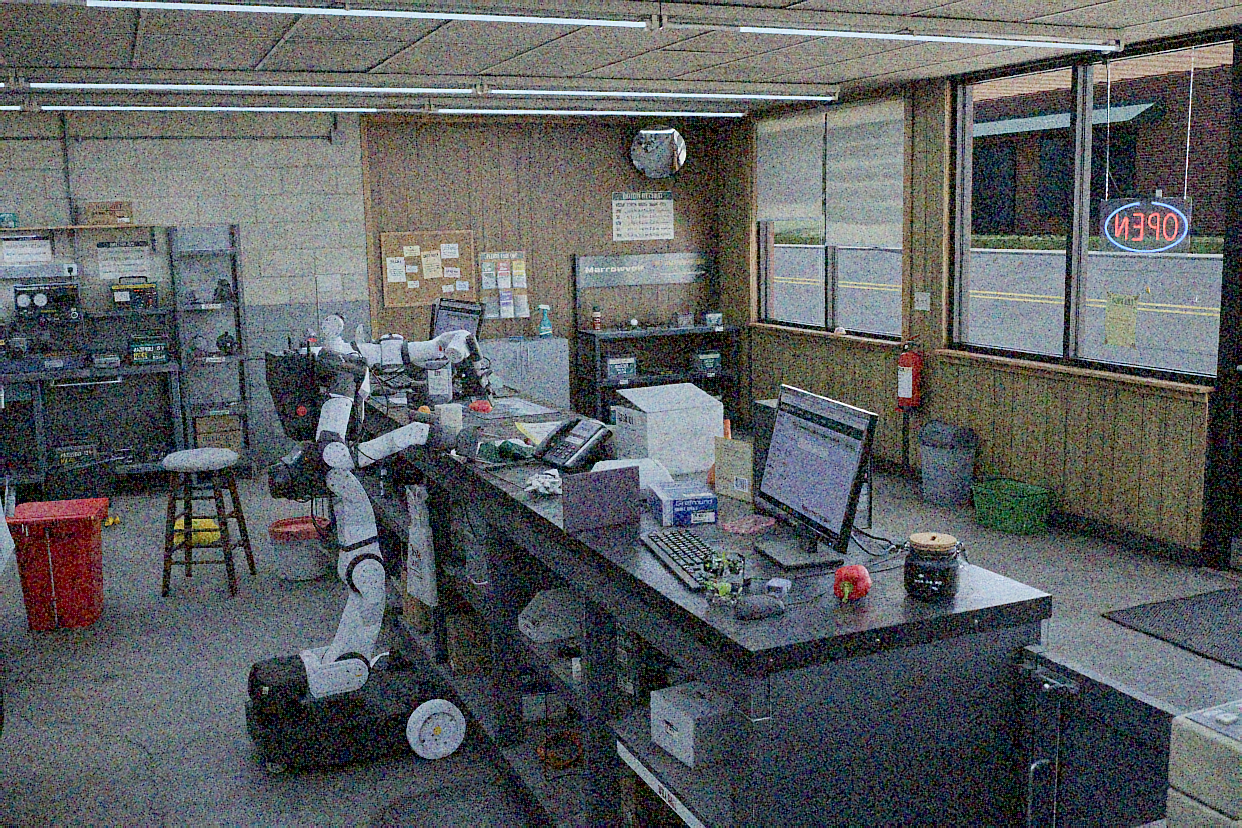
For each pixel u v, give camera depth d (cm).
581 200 987.1
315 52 578.7
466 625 453.9
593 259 995.7
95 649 519.7
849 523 257.9
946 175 755.7
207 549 679.2
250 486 842.6
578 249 992.0
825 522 266.9
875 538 294.5
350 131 906.4
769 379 980.6
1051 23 541.9
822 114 883.0
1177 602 544.6
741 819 233.3
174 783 391.9
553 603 388.5
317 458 395.4
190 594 595.9
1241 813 134.9
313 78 652.0
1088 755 235.1
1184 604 542.3
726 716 285.8
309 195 901.1
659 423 370.6
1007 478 705.4
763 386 990.7
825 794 234.6
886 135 813.3
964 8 500.2
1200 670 466.4
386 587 569.1
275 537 612.2
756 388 1001.8
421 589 455.4
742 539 299.7
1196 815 140.9
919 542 247.6
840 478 263.8
